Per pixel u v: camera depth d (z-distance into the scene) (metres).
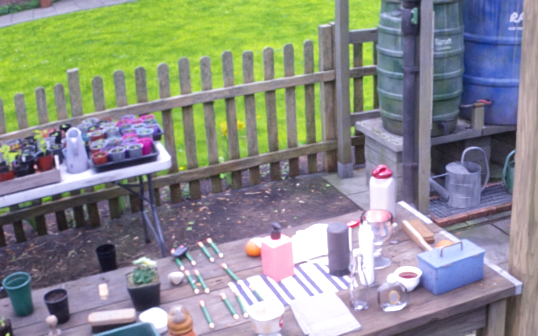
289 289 2.228
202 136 6.045
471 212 4.646
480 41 4.765
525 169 2.197
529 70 2.075
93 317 1.946
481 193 4.958
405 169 4.237
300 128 6.245
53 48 10.280
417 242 2.526
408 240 2.565
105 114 4.168
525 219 2.253
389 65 4.530
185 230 4.413
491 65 4.817
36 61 9.305
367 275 2.262
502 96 4.905
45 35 11.619
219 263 2.369
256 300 2.161
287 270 2.280
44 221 4.182
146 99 4.339
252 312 1.954
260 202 4.830
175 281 2.217
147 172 3.400
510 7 4.646
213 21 11.663
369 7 12.788
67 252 4.070
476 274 2.301
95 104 4.139
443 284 2.226
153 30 11.216
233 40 10.014
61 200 4.179
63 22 12.844
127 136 3.578
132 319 1.969
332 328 2.024
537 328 2.463
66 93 7.464
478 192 4.714
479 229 4.529
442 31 4.410
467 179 4.624
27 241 4.184
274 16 11.947
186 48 9.444
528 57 2.065
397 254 2.463
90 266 3.937
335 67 5.069
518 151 2.207
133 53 9.435
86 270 3.889
